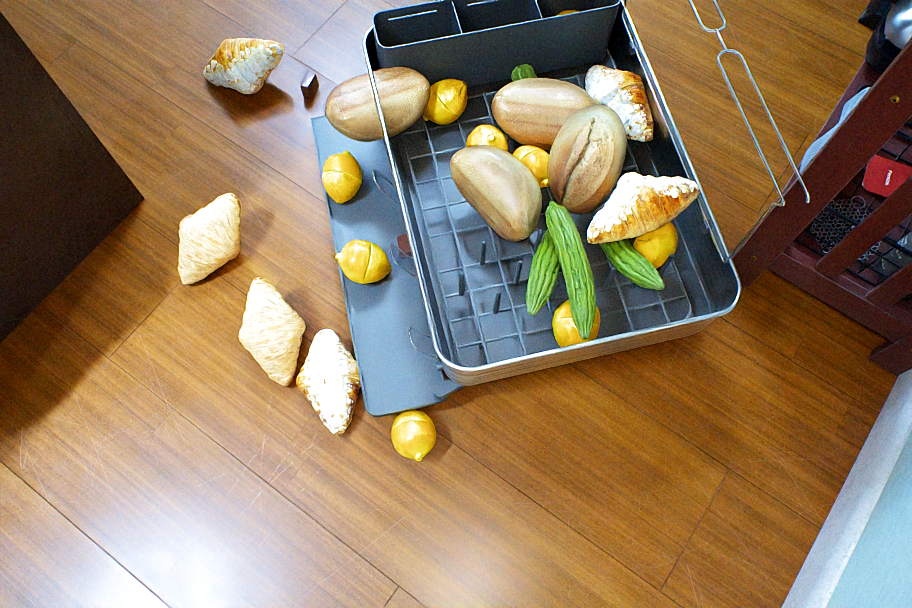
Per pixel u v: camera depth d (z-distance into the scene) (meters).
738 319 1.084
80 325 1.082
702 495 0.988
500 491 0.991
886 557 0.800
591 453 1.010
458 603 0.938
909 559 0.754
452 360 0.984
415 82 1.019
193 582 0.948
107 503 0.986
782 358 1.061
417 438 0.955
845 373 1.052
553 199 1.047
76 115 0.956
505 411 1.032
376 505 0.984
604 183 0.961
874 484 0.918
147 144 1.201
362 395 1.041
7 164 0.908
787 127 1.211
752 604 0.937
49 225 1.024
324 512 0.981
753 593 0.942
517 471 1.001
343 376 0.986
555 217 0.943
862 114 0.740
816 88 1.241
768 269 1.114
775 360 1.060
